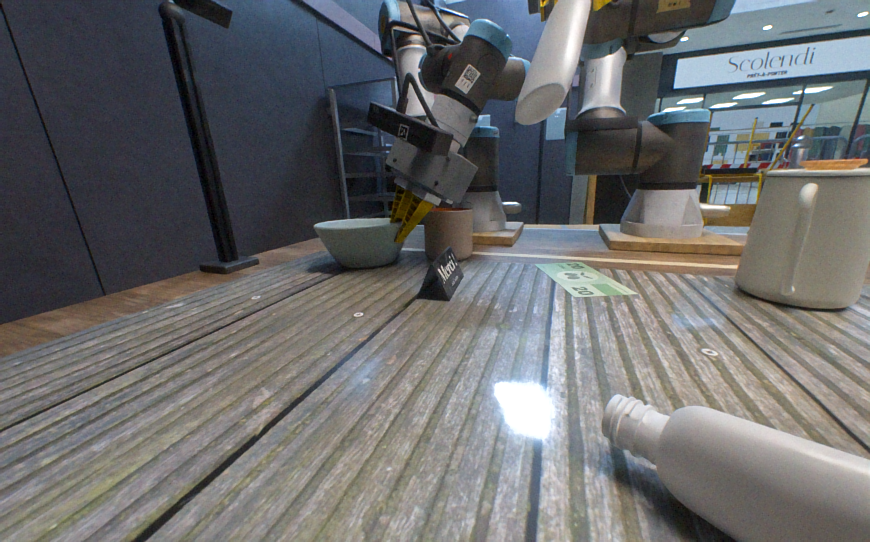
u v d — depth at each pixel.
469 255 0.512
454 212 0.476
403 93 0.376
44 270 0.802
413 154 0.435
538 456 0.156
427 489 0.141
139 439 0.174
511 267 0.464
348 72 1.905
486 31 0.378
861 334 0.255
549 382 0.210
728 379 0.207
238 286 0.420
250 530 0.127
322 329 0.293
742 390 0.196
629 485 0.140
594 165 0.577
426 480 0.145
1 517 0.135
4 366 0.249
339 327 0.296
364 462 0.155
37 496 0.144
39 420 0.191
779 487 0.099
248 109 1.304
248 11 1.277
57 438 0.176
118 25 0.906
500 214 0.669
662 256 0.501
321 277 0.446
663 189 0.539
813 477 0.095
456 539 0.122
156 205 1.021
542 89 0.231
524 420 0.178
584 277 0.409
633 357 0.234
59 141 0.812
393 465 0.153
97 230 0.891
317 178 1.710
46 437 0.177
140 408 0.198
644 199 0.560
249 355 0.254
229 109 1.228
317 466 0.154
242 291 0.400
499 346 0.255
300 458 0.159
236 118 1.257
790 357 0.228
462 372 0.223
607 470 0.147
